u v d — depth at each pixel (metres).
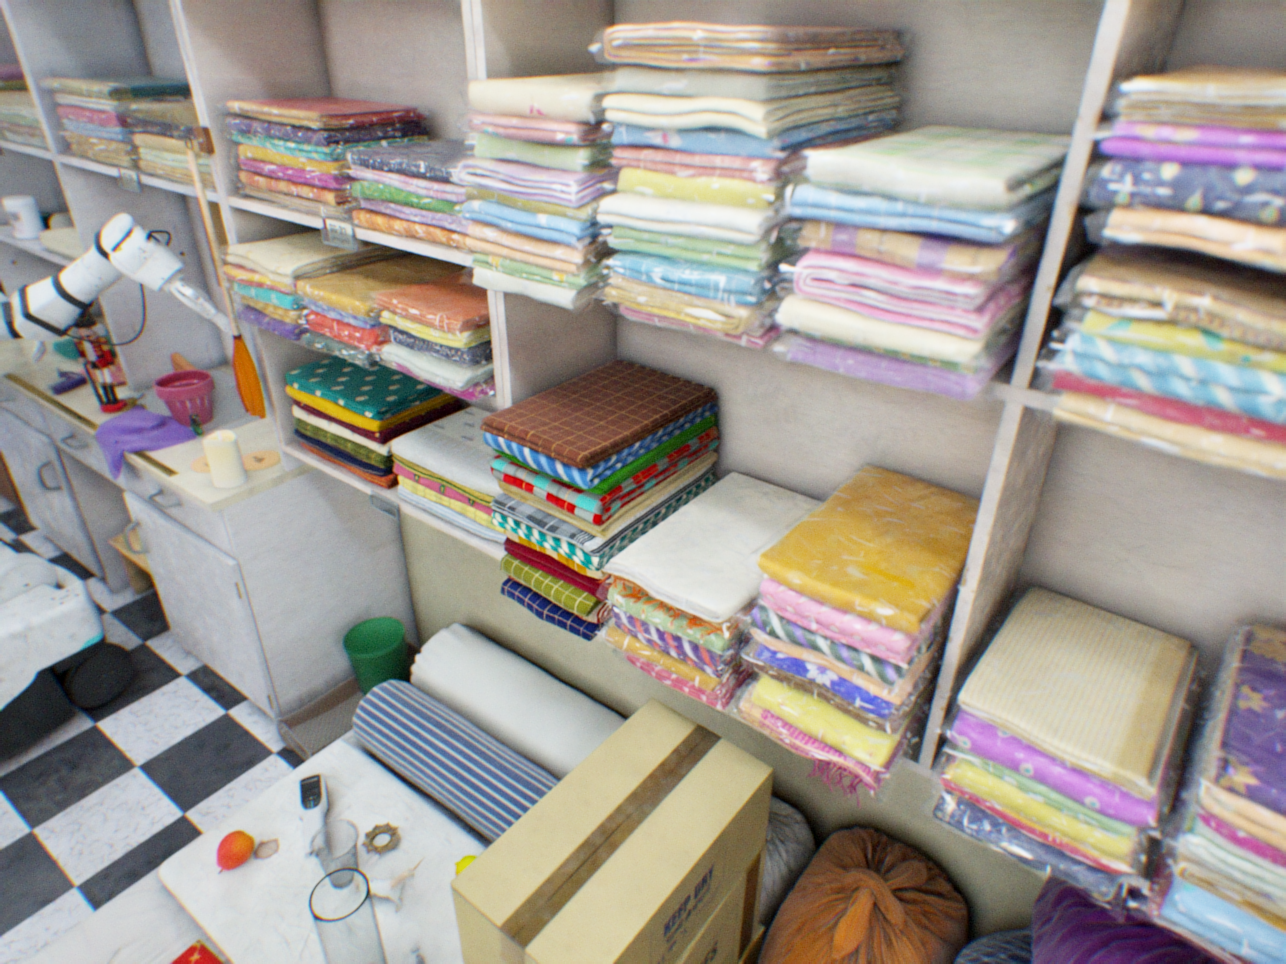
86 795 2.183
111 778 2.230
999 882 1.584
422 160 1.383
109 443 2.221
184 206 2.470
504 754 1.985
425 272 1.709
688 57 0.906
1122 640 1.163
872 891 1.471
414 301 1.449
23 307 1.890
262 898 1.773
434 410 1.908
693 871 1.197
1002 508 1.008
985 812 1.106
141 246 1.815
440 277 1.590
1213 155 0.692
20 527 3.285
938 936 1.498
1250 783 0.871
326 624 2.352
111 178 2.302
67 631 2.278
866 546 1.157
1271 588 1.097
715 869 1.270
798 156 0.859
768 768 1.341
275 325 1.721
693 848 1.213
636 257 1.062
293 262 1.676
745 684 1.360
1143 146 0.717
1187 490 1.112
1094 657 1.131
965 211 0.788
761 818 1.373
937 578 1.094
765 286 0.969
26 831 2.090
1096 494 1.185
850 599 1.050
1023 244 0.853
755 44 0.842
